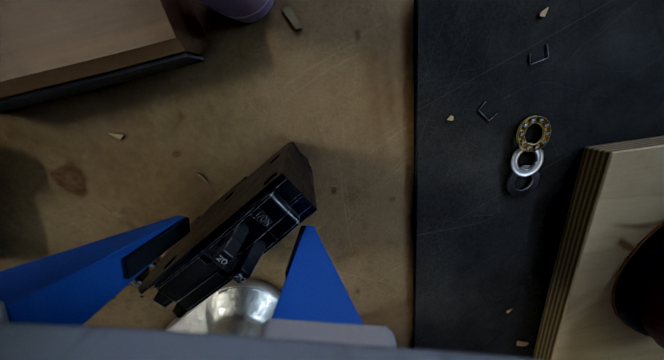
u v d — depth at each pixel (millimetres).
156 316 174
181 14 96
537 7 127
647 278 168
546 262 189
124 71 104
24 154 130
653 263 165
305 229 101
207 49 122
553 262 189
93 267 67
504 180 160
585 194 161
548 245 183
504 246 179
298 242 91
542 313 208
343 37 126
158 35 95
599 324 196
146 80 124
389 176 155
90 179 137
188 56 106
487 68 135
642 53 141
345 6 122
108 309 168
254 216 83
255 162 144
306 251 82
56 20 90
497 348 218
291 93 133
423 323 198
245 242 85
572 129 153
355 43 128
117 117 128
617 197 155
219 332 146
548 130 149
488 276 188
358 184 155
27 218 141
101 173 137
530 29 131
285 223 86
